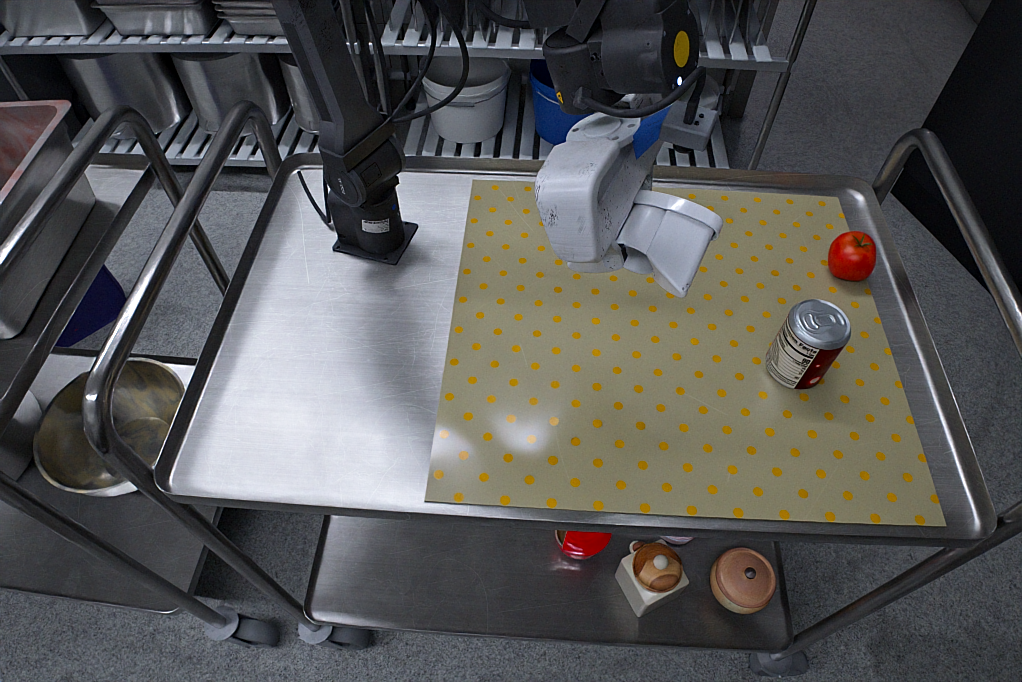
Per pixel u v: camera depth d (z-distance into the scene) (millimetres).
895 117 2409
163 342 1791
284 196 923
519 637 1079
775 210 899
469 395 723
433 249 859
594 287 815
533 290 813
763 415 706
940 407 711
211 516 1231
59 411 1259
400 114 2409
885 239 852
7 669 1285
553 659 1311
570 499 651
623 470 669
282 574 1414
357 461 679
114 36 1719
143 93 1994
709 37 1680
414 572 1169
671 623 1114
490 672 1297
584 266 599
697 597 1140
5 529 1210
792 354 683
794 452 679
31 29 1708
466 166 945
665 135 481
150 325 1827
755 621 1114
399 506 650
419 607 1133
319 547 1186
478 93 1886
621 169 519
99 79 1908
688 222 562
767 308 795
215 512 1209
